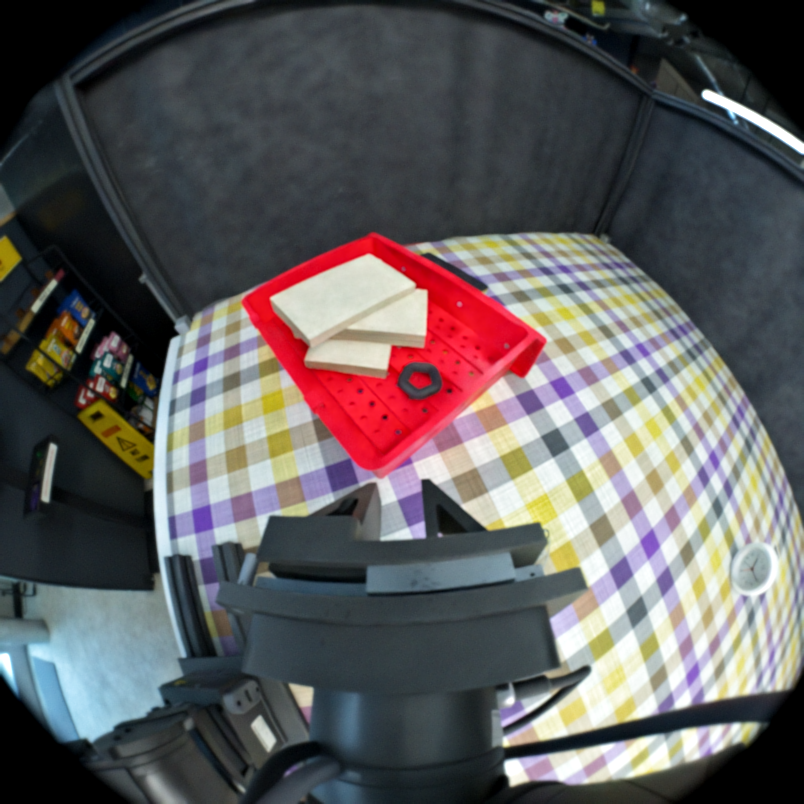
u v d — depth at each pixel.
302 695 0.184
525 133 0.384
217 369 0.405
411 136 0.362
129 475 1.037
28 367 0.421
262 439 0.343
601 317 0.475
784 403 0.260
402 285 0.362
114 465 0.938
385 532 0.288
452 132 0.367
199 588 0.238
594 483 0.308
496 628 0.050
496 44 0.196
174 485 0.303
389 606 0.056
